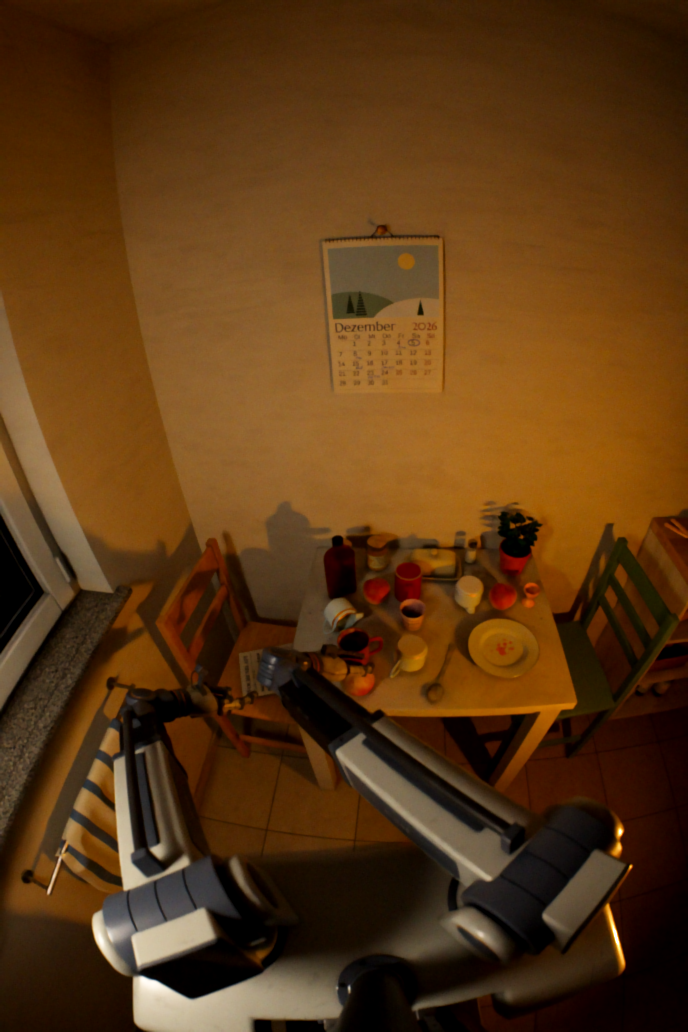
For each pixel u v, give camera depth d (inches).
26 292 25.17
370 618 47.42
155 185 33.09
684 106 18.88
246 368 45.21
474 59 22.54
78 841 24.50
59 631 35.86
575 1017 20.18
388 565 54.55
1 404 28.37
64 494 33.34
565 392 42.21
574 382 41.35
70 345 31.95
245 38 22.57
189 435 50.95
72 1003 15.72
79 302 32.05
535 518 52.32
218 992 10.01
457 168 30.37
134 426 44.01
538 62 21.22
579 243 32.54
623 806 45.86
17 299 24.39
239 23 21.22
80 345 33.35
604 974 8.46
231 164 31.86
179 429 50.58
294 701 23.44
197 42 22.49
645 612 50.08
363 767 17.25
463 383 43.51
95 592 40.51
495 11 17.99
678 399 39.72
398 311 39.37
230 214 35.15
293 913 13.00
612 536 52.38
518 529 48.22
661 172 25.20
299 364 44.41
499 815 12.84
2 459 28.87
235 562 62.79
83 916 24.34
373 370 43.38
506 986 9.50
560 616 62.41
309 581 53.15
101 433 38.14
